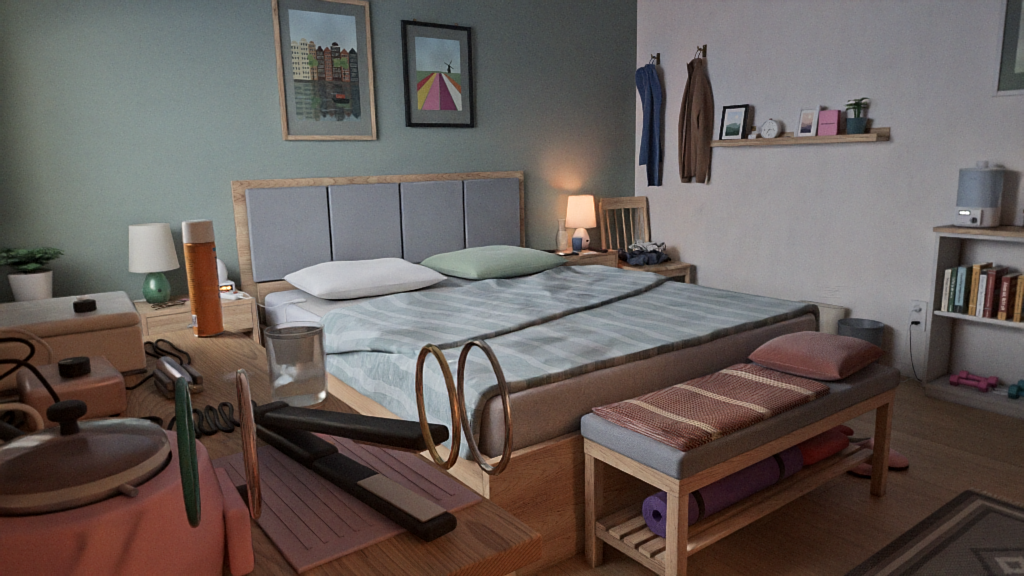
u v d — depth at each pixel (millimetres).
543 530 1924
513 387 1866
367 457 680
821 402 1975
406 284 3220
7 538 370
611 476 2061
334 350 2484
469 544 529
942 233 3096
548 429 1929
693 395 1990
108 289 3054
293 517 568
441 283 3538
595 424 1853
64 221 2922
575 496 1982
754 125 4083
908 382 3461
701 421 1782
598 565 1965
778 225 4039
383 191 3708
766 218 4098
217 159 3246
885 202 3531
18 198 2817
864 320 3667
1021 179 3047
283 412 691
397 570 498
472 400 1821
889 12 3399
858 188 3633
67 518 387
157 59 3043
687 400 1951
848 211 3692
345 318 2564
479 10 3969
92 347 947
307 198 3468
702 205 4463
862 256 3662
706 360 2315
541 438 1918
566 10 4339
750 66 4055
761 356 2226
